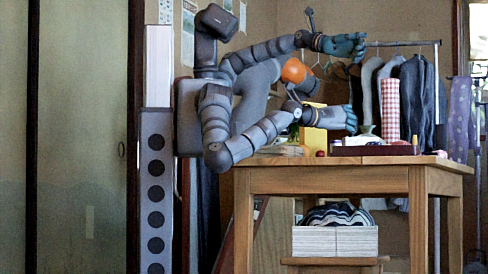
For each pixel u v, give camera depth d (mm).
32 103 4214
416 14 6938
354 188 3403
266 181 3475
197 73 3764
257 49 4114
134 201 4996
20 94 4185
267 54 4102
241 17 6485
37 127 4223
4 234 4054
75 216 4507
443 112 6793
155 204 3677
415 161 3326
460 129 6470
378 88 6419
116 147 4889
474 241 6766
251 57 4121
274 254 5386
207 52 3775
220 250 5030
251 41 6660
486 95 6503
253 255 5412
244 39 6537
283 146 3486
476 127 6567
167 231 3676
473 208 6780
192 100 3664
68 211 4451
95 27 4711
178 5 5571
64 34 4445
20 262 4158
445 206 6824
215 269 5023
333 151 3403
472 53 6865
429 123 6690
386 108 4071
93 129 4678
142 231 3667
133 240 4981
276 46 4078
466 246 6777
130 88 5026
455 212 4099
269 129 3412
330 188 3422
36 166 4210
